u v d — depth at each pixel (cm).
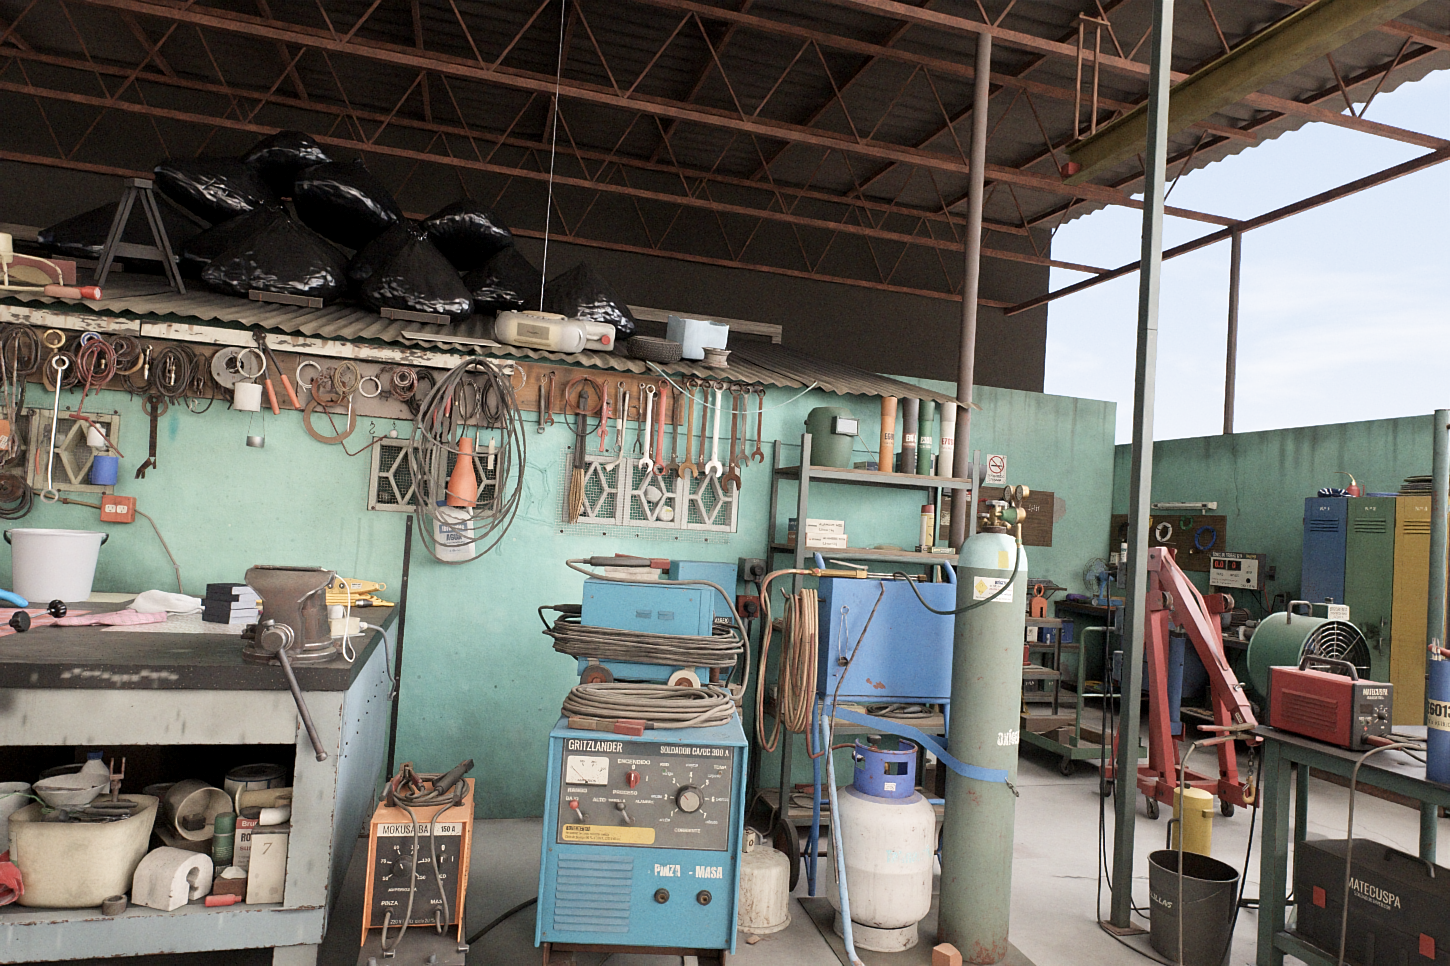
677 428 413.8
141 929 210.3
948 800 295.6
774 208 923.6
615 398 408.0
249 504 366.5
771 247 921.9
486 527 389.9
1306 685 262.3
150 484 356.6
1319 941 256.2
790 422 433.8
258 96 777.5
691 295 897.0
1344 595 551.8
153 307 361.2
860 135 788.2
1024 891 349.1
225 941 215.2
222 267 452.0
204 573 361.5
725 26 617.1
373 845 217.5
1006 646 288.8
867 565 443.9
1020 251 1005.7
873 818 289.3
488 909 303.1
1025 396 795.7
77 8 668.6
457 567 389.1
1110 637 809.0
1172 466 752.4
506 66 704.7
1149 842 417.7
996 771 285.9
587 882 228.0
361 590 355.3
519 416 373.0
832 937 297.8
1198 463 725.7
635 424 412.3
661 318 724.0
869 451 424.7
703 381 419.3
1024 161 809.6
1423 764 237.7
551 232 858.9
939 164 625.8
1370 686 248.9
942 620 333.8
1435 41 547.3
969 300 451.1
